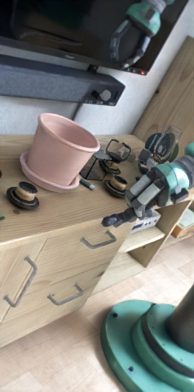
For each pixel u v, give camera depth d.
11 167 1.324
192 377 1.646
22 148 1.462
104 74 1.707
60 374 1.530
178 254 2.636
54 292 1.448
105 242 1.386
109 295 2.012
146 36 1.295
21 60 1.338
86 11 1.353
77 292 1.604
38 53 1.434
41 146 1.273
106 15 1.428
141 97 2.073
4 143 1.431
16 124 1.565
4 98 1.447
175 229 2.583
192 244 2.833
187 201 2.017
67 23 1.326
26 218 1.143
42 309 1.463
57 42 1.345
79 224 1.247
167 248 2.633
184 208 2.027
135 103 2.067
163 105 2.112
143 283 2.217
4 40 1.198
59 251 1.286
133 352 1.708
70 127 1.390
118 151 1.861
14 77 1.272
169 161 1.917
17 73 1.271
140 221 1.918
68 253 1.340
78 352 1.649
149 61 1.775
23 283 1.245
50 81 1.392
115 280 1.955
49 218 1.194
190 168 0.884
